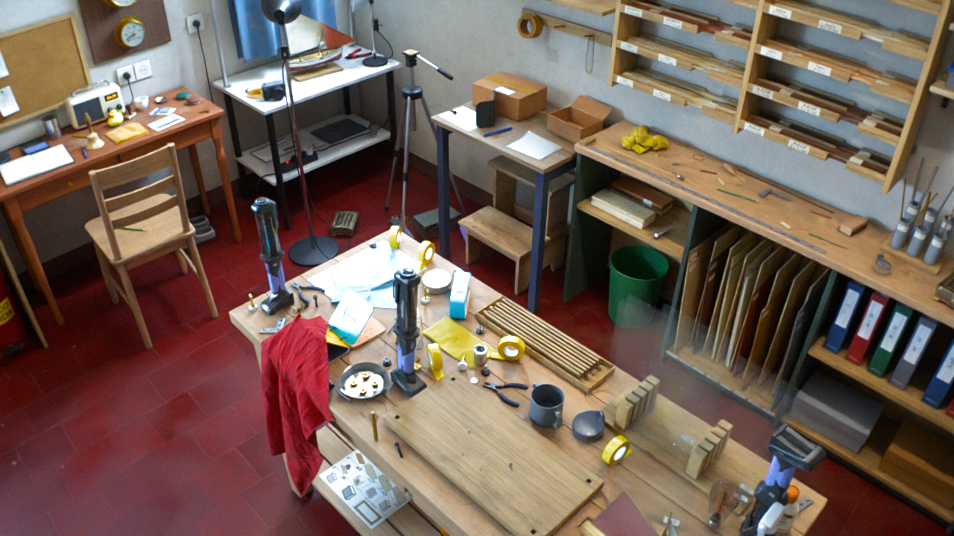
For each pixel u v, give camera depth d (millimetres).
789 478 1243
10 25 2819
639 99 2916
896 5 2022
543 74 3244
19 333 3048
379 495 2256
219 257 3626
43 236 3357
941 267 2177
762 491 1306
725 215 2450
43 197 2872
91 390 2874
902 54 1938
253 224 3868
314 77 3652
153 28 3282
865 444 2544
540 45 3180
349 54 3886
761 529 1205
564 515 1464
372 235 3776
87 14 3025
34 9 2863
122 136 3069
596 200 2963
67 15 2958
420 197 4077
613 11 2668
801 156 2492
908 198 2257
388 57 4040
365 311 1895
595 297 3362
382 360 1868
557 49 3118
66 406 2798
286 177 3717
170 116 3251
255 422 2753
